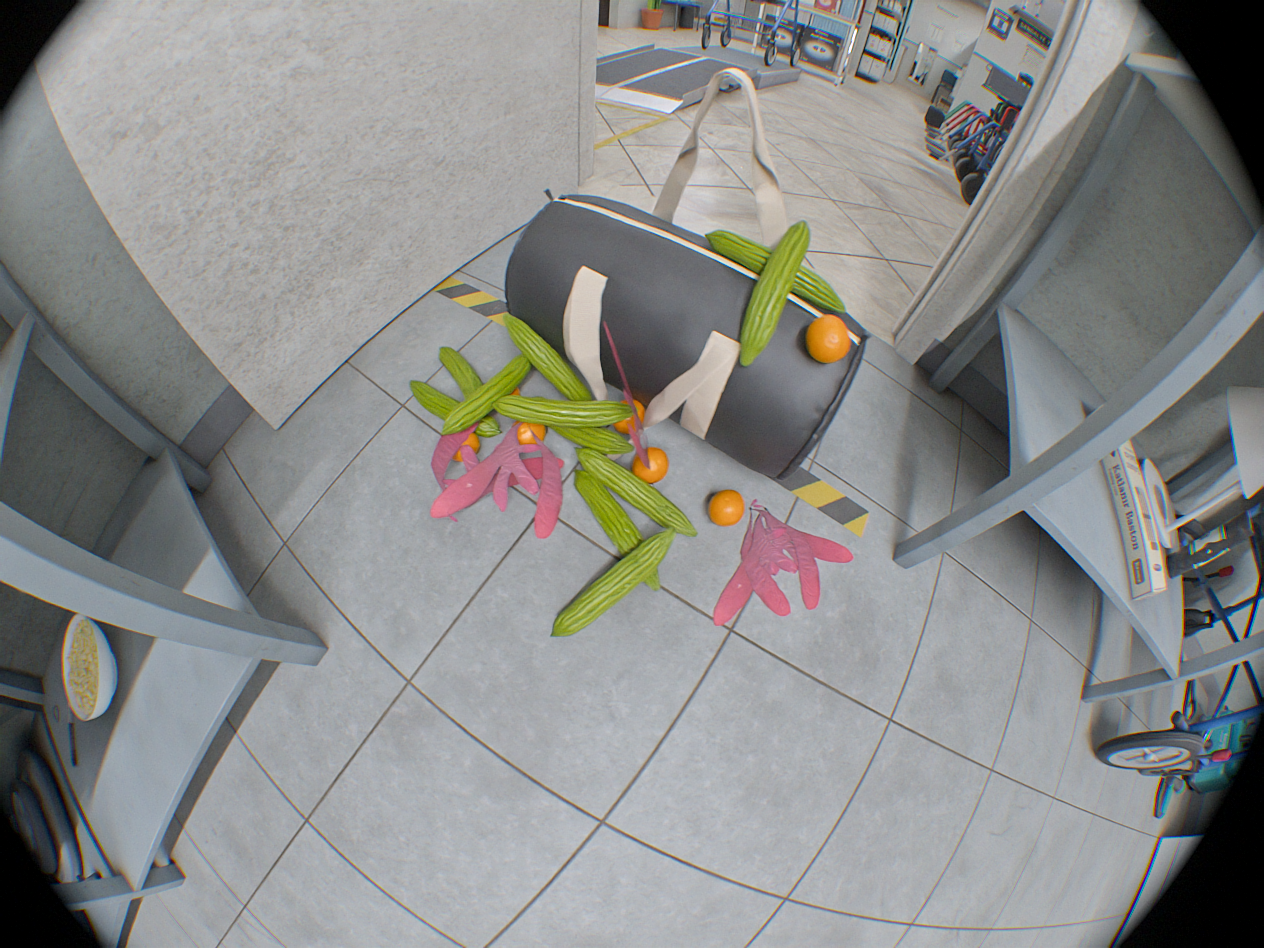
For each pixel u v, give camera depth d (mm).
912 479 628
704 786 418
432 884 327
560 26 526
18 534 68
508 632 501
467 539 554
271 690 422
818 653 498
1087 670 431
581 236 501
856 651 497
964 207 1362
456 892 325
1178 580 251
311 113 339
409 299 732
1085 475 339
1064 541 302
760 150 353
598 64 1652
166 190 232
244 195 337
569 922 317
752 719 459
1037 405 386
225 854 264
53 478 244
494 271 804
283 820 330
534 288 541
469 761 420
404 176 544
